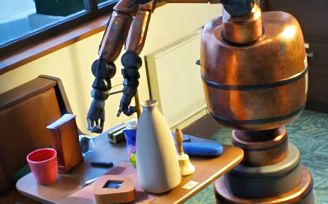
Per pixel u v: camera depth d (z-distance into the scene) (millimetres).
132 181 2481
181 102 4238
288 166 2854
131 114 2911
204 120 4552
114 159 2766
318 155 4211
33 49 3522
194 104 4329
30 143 3327
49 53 3519
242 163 2898
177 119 4231
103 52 2562
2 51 3467
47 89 3406
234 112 2725
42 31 3634
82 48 3718
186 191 2477
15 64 3374
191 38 4223
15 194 3233
